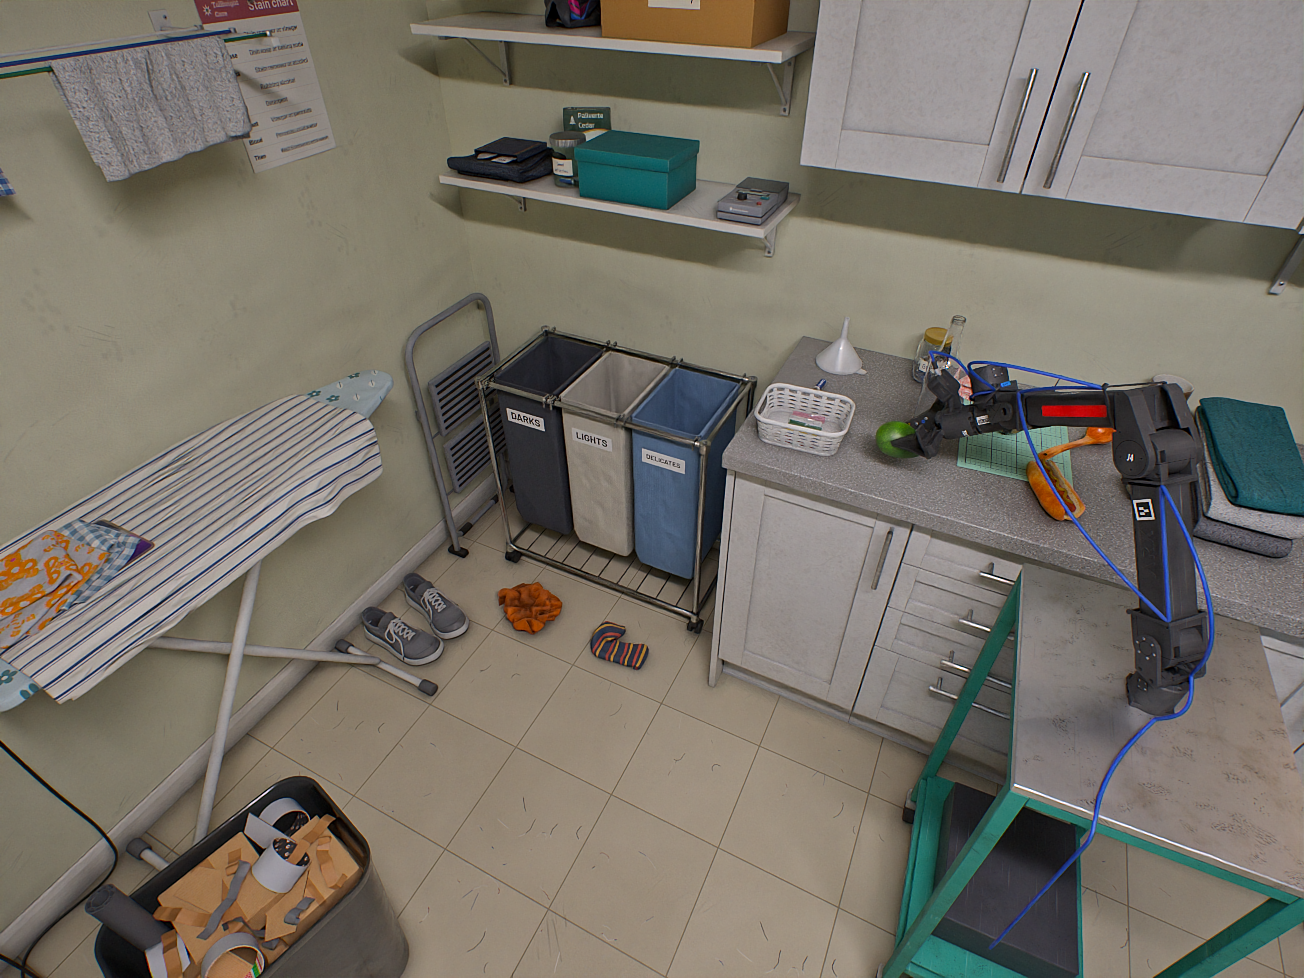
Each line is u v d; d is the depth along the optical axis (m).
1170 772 0.925
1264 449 1.295
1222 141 1.066
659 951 1.567
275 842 1.259
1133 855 1.724
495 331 2.331
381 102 1.799
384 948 1.400
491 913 1.627
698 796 1.839
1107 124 1.116
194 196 1.452
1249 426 1.352
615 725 1.998
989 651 1.343
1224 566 1.231
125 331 1.406
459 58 1.884
